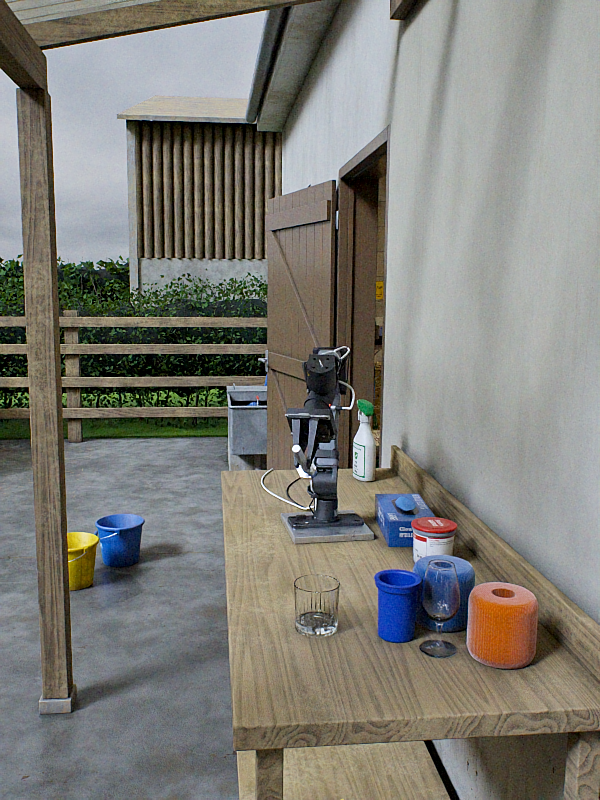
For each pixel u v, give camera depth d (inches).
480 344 72.39
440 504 80.22
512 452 64.83
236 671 48.65
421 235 92.49
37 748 97.31
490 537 65.79
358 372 157.10
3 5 76.22
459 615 54.01
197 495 213.52
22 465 246.35
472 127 74.17
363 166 134.82
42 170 94.65
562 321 55.39
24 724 102.55
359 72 130.29
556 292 56.33
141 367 299.70
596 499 50.66
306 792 77.50
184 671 116.90
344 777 79.91
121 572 156.47
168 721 103.56
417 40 93.65
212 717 104.61
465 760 77.60
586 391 51.91
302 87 211.43
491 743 70.25
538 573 57.28
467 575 54.04
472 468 74.87
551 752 57.72
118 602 141.82
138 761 94.86
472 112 74.14
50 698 105.15
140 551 168.76
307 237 164.74
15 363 296.63
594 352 50.78
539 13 58.89
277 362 184.89
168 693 110.61
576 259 53.20
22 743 98.33
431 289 88.43
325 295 156.64
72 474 235.46
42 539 101.66
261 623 55.54
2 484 223.17
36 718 103.98
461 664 49.81
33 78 88.99
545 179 58.04
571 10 53.67
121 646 124.73
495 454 68.74
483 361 71.62
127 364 304.86
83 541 153.66
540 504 59.35
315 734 43.20
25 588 147.88
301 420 62.89
